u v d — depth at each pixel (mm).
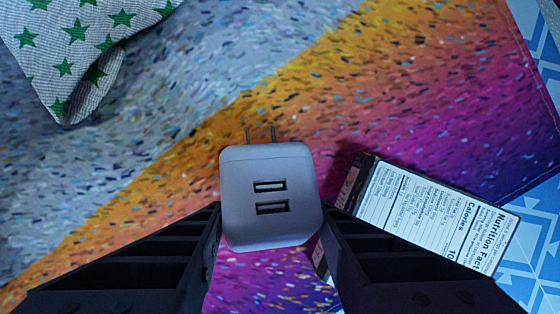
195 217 116
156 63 188
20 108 186
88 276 78
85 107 185
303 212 110
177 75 190
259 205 113
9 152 189
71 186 194
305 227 109
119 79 188
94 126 190
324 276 174
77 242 198
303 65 194
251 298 211
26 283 199
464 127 206
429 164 208
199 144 196
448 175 210
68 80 168
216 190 200
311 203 112
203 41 188
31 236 196
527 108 208
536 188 217
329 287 214
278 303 213
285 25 190
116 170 194
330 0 190
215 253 106
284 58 193
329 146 202
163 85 190
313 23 191
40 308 62
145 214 199
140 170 195
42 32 167
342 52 194
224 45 189
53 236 197
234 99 194
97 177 194
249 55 191
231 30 189
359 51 195
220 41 189
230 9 187
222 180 113
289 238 116
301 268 211
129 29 172
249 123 196
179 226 107
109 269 81
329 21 192
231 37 189
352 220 114
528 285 226
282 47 192
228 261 207
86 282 77
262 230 106
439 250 176
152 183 197
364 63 196
